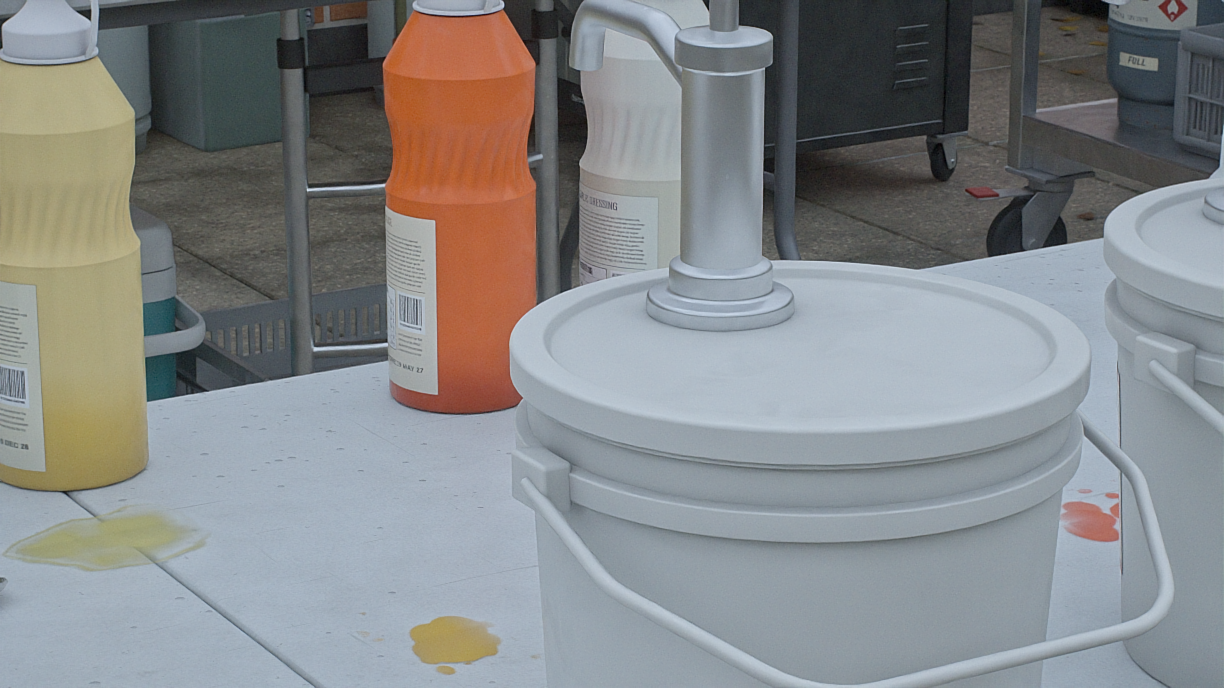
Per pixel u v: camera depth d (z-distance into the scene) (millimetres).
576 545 1156
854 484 1141
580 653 1215
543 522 1225
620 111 1769
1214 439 1336
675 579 1167
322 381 1818
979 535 1170
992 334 1252
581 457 1181
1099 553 1556
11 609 1482
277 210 5111
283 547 1561
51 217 1597
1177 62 4402
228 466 1677
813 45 5058
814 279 1327
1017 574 1194
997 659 1141
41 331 1610
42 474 1633
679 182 1777
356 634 1454
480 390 1756
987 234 4690
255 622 1468
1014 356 1224
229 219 5056
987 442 1149
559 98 5411
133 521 1595
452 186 1724
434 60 1706
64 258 1602
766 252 4874
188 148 5519
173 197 5190
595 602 1197
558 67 5342
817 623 1159
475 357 1750
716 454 1136
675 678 1181
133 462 1654
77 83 1591
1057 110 4671
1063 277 2031
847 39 5090
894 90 5165
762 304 1263
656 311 1268
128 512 1609
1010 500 1166
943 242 4932
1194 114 4401
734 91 1241
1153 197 1445
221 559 1545
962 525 1155
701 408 1162
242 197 5191
